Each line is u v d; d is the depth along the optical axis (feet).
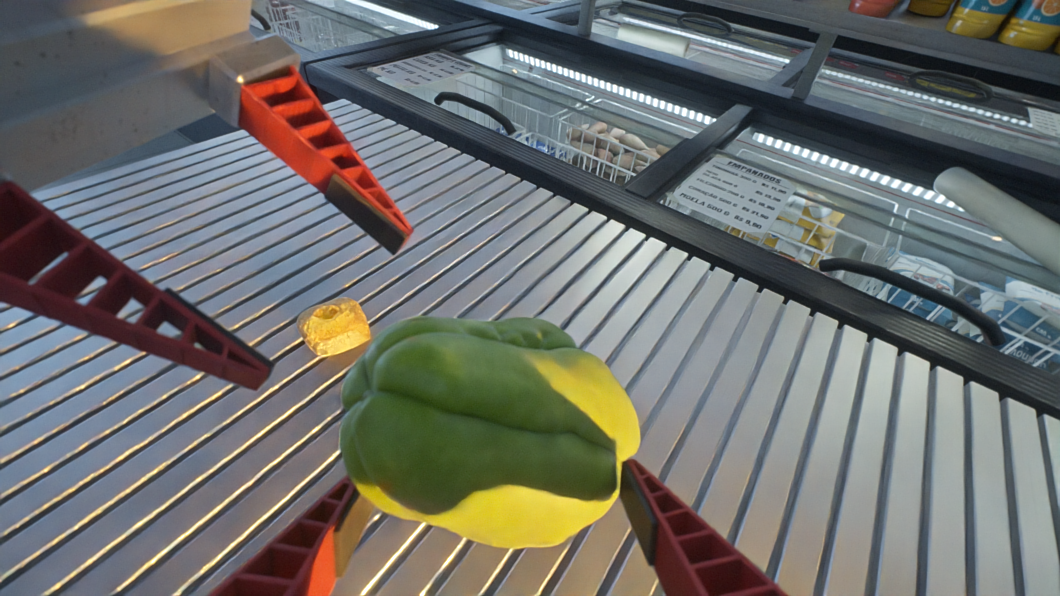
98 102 0.391
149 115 0.449
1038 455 1.625
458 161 2.837
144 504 1.270
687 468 1.480
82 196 2.265
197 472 1.344
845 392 1.761
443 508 0.363
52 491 1.274
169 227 2.146
